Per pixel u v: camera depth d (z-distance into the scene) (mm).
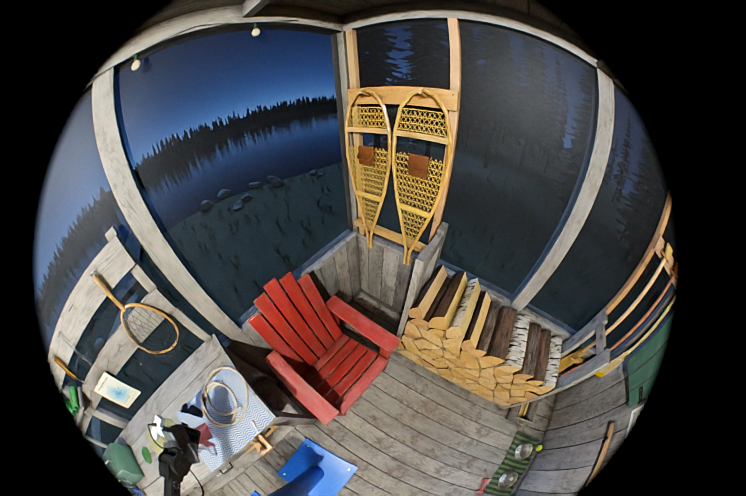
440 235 944
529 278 831
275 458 931
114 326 2140
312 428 1148
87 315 193
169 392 542
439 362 1201
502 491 438
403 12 325
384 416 1204
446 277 1204
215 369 669
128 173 278
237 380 655
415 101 658
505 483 492
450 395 1251
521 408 962
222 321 844
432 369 1324
